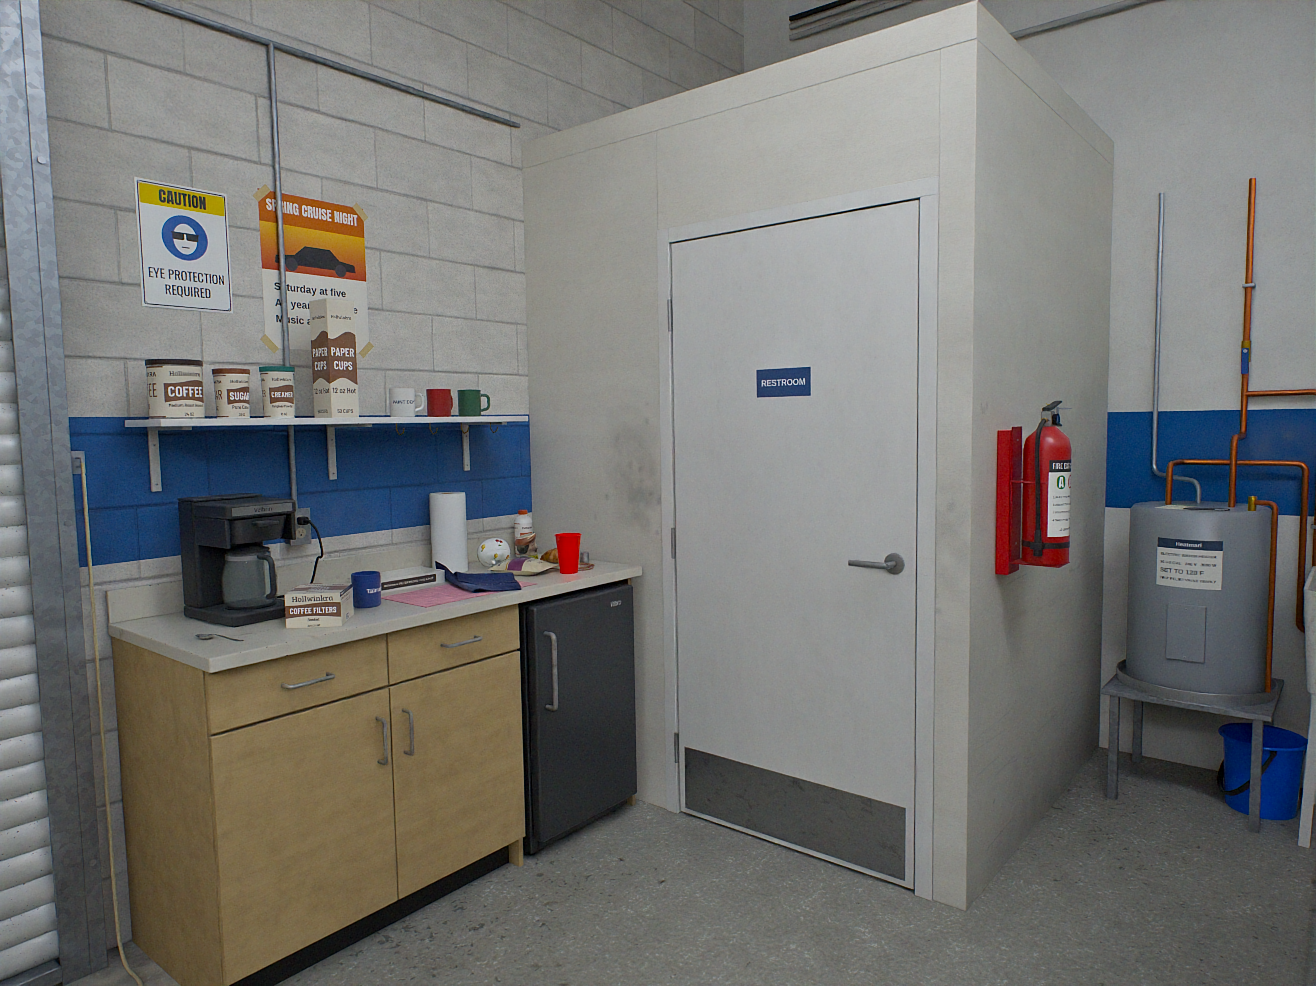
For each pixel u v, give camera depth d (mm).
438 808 2549
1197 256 3413
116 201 2362
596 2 3757
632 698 3150
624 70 3911
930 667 2542
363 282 2944
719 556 2998
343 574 2906
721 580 3000
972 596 2476
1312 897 2578
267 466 2714
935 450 2485
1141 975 2233
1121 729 3711
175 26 2460
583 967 2304
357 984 2249
